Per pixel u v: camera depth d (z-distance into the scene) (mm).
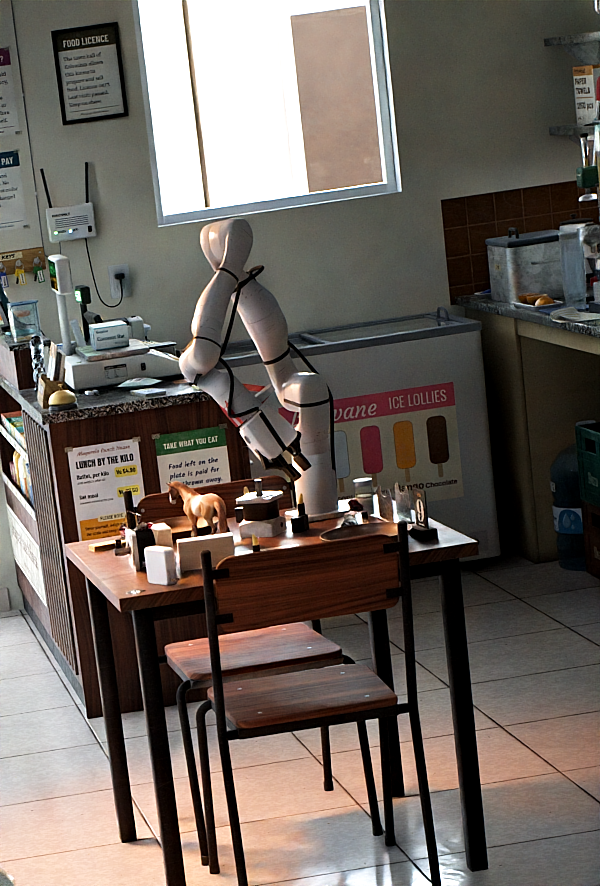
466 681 5732
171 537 5831
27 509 8628
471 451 9001
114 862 6288
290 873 6009
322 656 6121
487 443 9003
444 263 9452
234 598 5491
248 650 6264
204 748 5952
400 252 9427
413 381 8926
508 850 5951
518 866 5827
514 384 8993
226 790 5622
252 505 6034
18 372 8228
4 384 8579
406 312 9478
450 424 8972
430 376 8928
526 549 9163
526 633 8060
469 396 8957
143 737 7450
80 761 7282
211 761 7085
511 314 8775
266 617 5516
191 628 7728
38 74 9160
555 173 9418
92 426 7564
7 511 9461
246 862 6140
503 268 8950
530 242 8866
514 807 6274
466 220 9417
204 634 7736
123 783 6407
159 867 6197
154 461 7605
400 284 9453
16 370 8226
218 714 5587
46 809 6841
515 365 8945
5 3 9095
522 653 7809
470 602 8615
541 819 6148
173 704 7775
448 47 9280
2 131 9191
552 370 8937
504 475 9298
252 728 5600
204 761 5965
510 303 8938
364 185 9452
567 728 6909
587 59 9239
